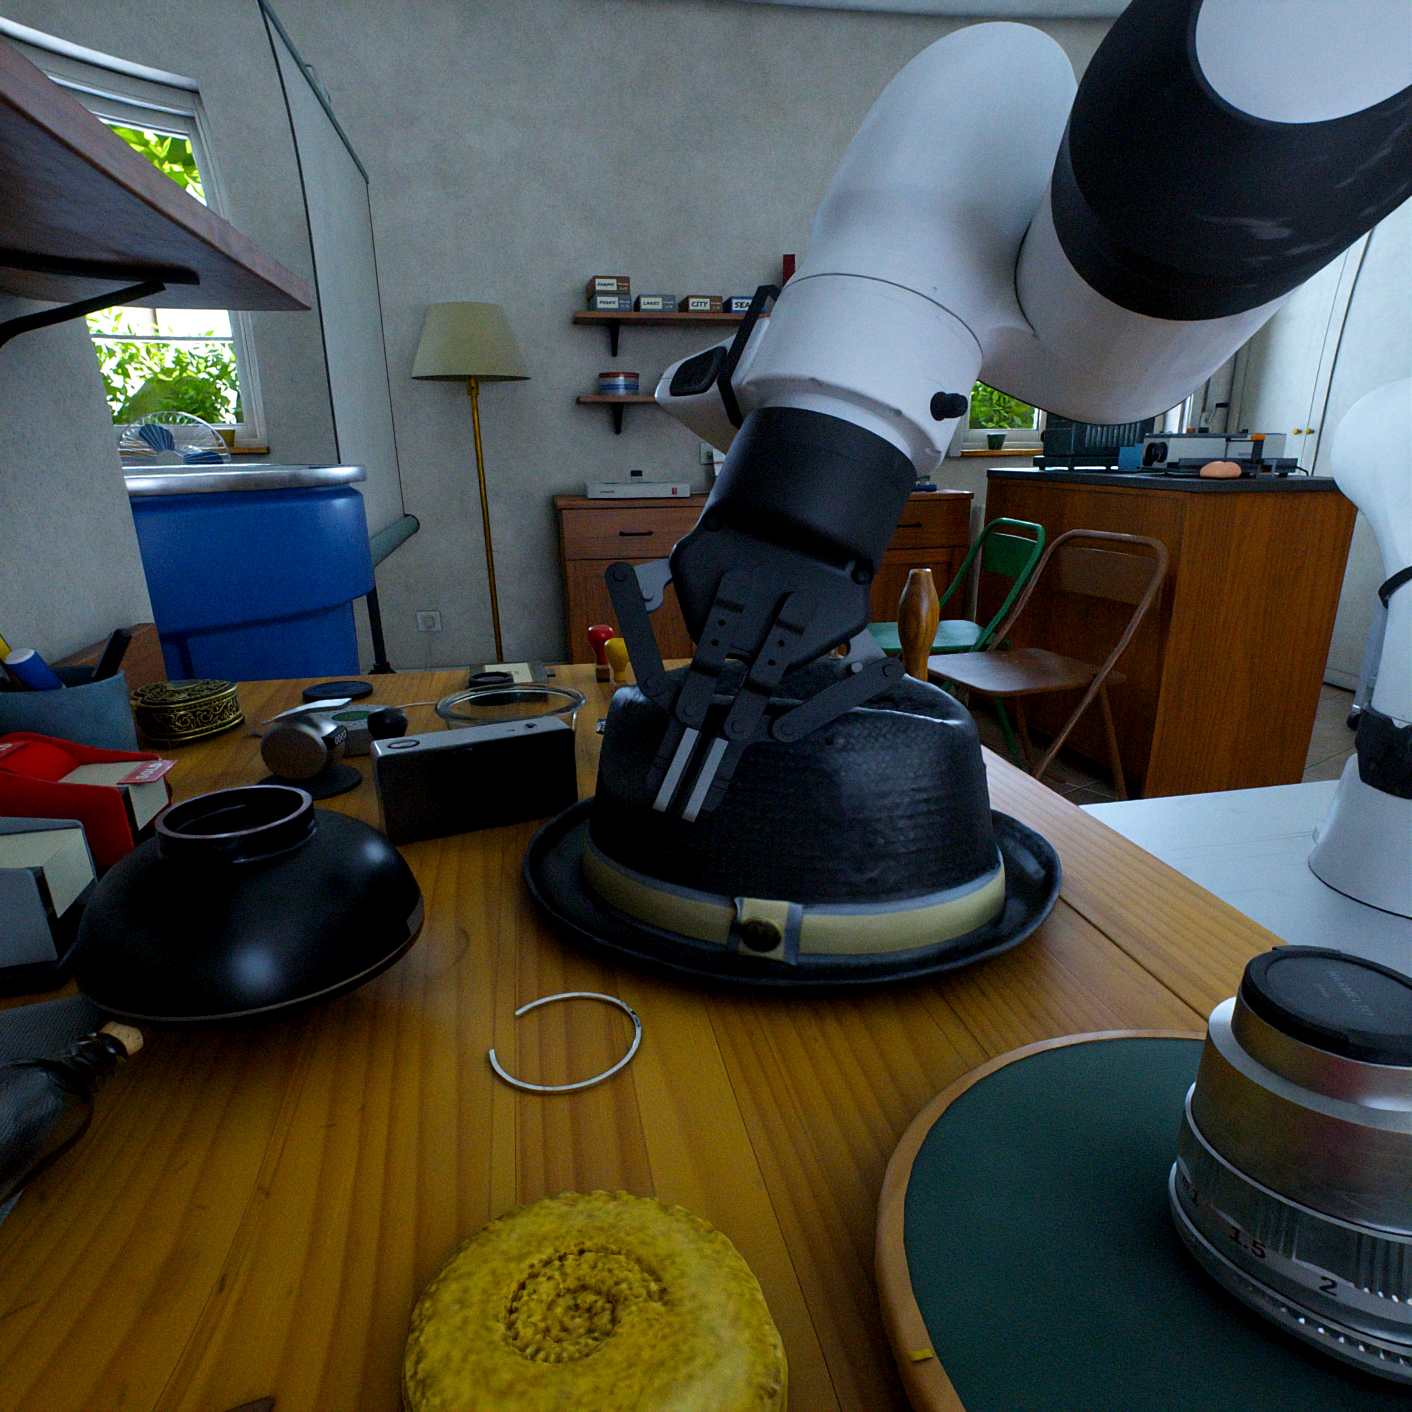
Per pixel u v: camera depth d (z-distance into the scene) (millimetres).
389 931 365
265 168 3076
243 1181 293
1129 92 265
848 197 357
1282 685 2406
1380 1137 190
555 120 3195
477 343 3027
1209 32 255
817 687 482
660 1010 382
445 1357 220
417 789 536
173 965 322
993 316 362
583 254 3352
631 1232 254
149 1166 301
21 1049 359
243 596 1046
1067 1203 251
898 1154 272
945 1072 344
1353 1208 196
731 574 356
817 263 355
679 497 3394
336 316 1959
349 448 2009
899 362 339
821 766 399
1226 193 260
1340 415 3504
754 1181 293
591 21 3129
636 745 451
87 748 523
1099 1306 222
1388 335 3308
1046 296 339
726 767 365
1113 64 271
